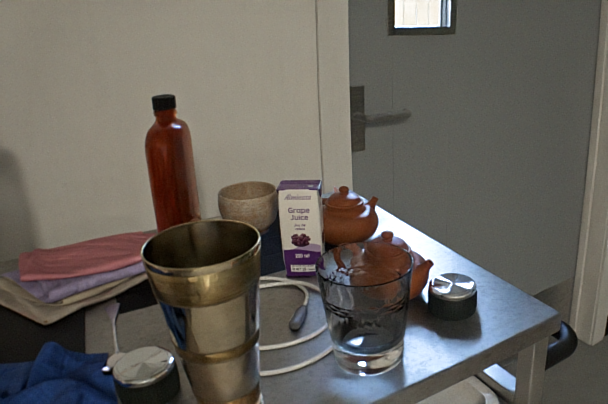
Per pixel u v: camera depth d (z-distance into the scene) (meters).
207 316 0.357
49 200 0.803
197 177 0.963
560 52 1.670
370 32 1.235
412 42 1.316
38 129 0.768
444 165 1.485
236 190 0.786
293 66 1.031
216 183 0.990
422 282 0.597
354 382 0.470
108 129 0.841
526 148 1.681
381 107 1.308
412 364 0.499
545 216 1.831
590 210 1.940
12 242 0.778
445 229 1.549
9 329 0.490
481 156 1.566
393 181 1.388
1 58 0.711
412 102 1.363
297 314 0.553
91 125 0.821
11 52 0.718
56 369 0.431
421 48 1.337
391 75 1.302
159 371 0.416
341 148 1.134
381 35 1.255
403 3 4.931
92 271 0.587
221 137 0.975
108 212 0.872
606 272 1.967
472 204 1.592
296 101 1.055
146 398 0.407
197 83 0.921
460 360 0.508
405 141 1.380
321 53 1.049
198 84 0.922
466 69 1.447
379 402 0.449
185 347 0.368
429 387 0.484
